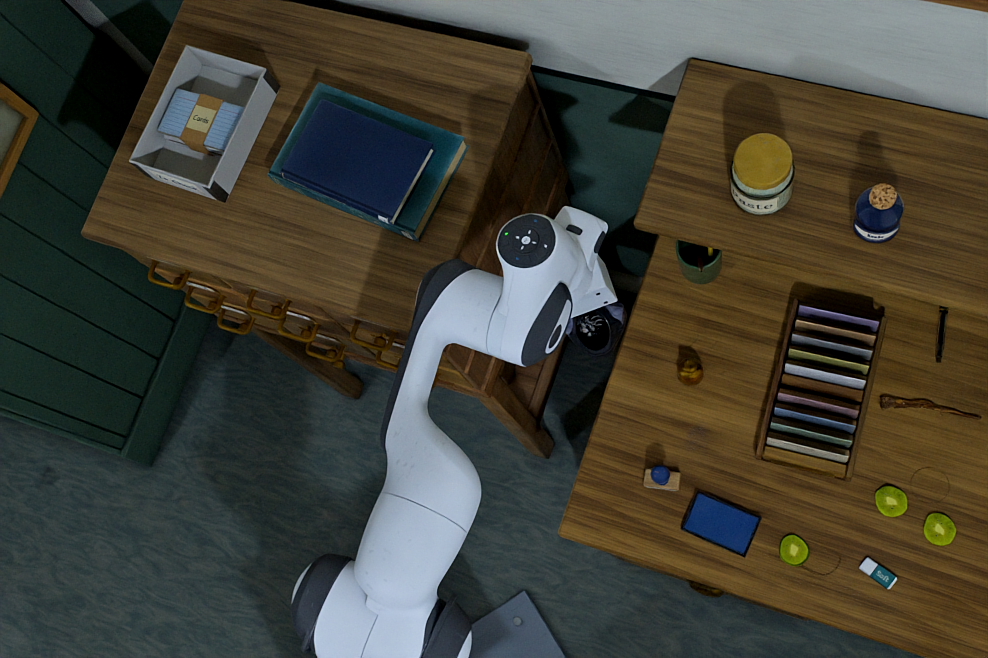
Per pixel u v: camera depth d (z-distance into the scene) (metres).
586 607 2.656
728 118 1.622
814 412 1.929
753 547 1.924
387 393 2.890
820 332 1.953
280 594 2.804
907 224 1.533
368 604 1.367
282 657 2.761
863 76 1.558
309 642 1.396
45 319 2.435
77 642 2.871
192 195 1.792
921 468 1.906
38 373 2.462
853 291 2.007
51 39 2.225
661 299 2.069
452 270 1.453
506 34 1.788
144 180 1.817
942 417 1.922
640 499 1.981
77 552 2.936
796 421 1.933
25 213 2.290
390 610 1.358
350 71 1.797
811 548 1.906
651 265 2.090
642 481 1.989
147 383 2.863
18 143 2.188
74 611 2.895
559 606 2.668
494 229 1.852
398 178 1.671
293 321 1.996
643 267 2.676
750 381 1.999
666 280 2.077
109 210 1.814
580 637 2.641
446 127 1.739
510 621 2.668
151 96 1.857
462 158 1.718
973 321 1.954
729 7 1.505
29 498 3.002
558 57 1.804
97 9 2.267
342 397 2.910
